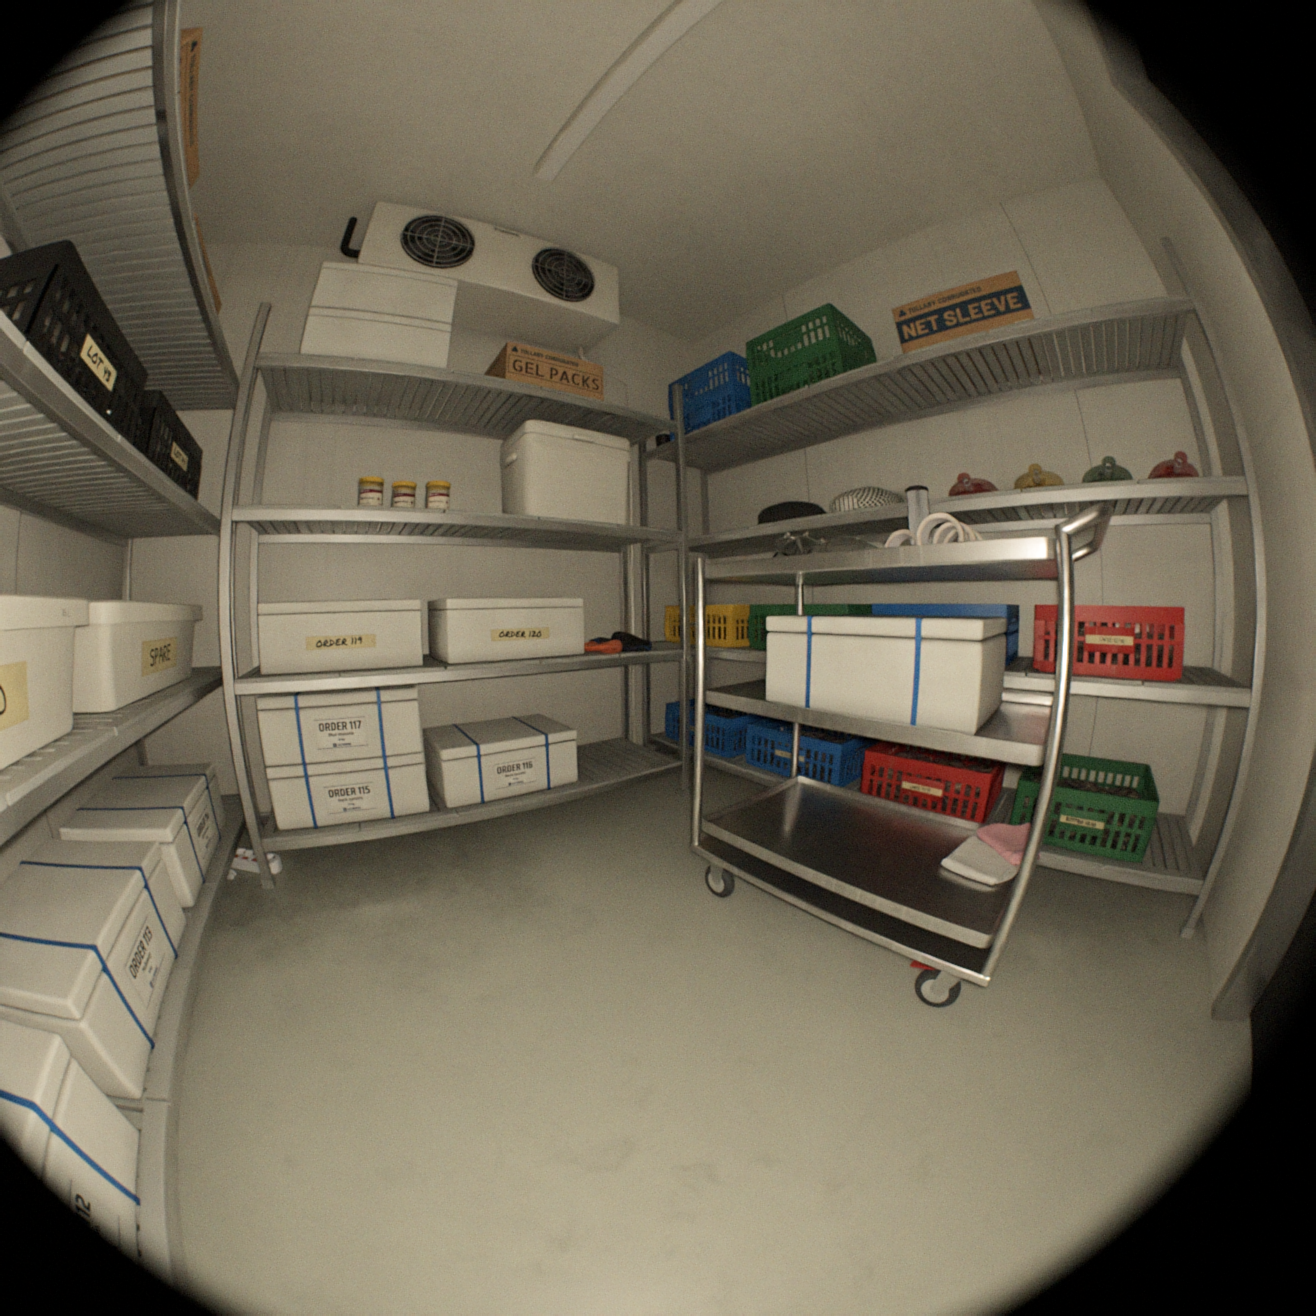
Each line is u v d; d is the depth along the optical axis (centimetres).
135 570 103.5
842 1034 55.2
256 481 123.6
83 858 38.0
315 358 98.5
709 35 50.5
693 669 243.9
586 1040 61.3
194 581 117.5
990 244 93.2
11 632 21.6
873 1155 28.3
